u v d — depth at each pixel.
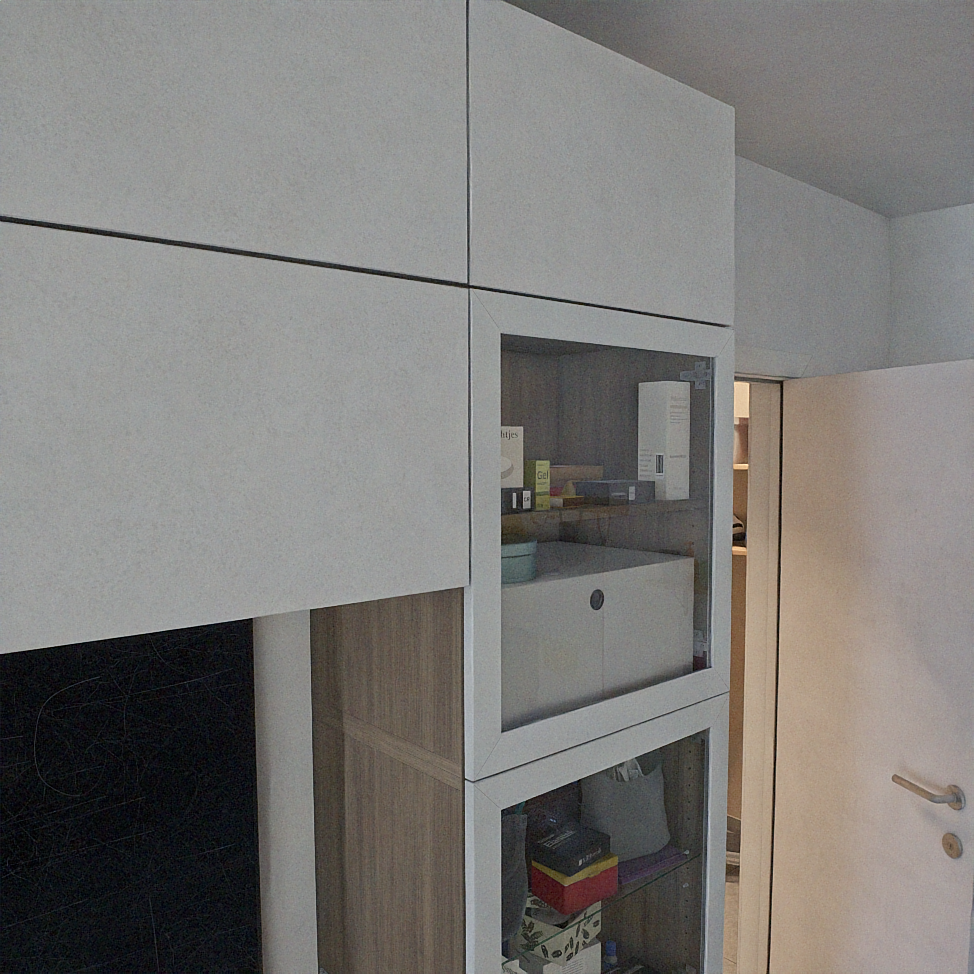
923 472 1.871
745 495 3.812
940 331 2.681
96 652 1.034
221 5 0.830
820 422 2.226
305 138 0.898
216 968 1.151
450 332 1.039
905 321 2.764
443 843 1.141
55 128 0.735
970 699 1.747
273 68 0.870
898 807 1.955
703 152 1.373
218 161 0.835
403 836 1.213
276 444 0.890
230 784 1.158
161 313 0.805
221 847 1.152
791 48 1.567
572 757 1.216
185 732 1.113
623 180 1.243
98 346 0.768
